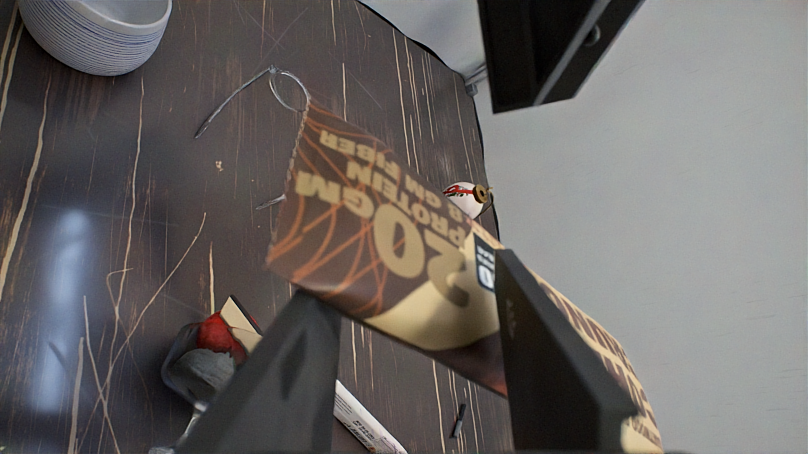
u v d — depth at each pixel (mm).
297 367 76
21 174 346
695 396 609
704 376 609
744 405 573
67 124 380
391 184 121
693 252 643
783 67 613
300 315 80
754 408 566
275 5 611
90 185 379
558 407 68
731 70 651
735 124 644
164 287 396
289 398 71
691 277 641
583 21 92
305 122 116
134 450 344
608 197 742
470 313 116
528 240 822
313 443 86
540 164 831
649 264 679
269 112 545
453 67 934
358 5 758
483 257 136
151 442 354
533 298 86
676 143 691
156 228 407
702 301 628
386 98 734
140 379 362
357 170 115
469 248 133
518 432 96
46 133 367
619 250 711
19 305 322
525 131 870
